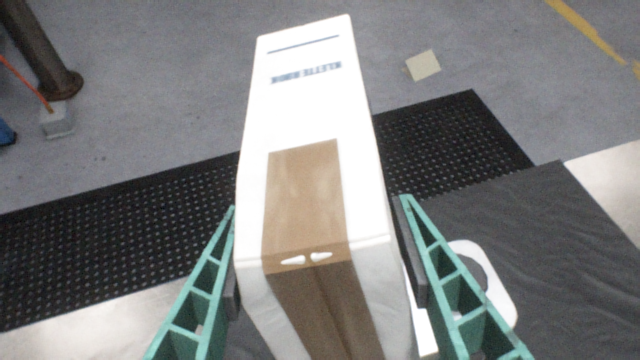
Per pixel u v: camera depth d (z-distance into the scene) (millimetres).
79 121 1956
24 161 1827
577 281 465
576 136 1768
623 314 442
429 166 1702
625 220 508
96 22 2423
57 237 1585
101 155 1827
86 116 1974
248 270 87
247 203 99
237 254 89
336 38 146
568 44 2118
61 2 2565
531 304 453
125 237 1571
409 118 1859
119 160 1806
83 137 1895
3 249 1565
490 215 519
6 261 1546
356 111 114
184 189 1689
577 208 519
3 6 1717
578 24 2207
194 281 90
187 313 87
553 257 483
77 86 2074
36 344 453
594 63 2027
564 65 2029
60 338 456
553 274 471
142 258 1523
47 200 1700
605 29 2174
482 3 2359
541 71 2011
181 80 2093
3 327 1393
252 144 114
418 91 1970
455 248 289
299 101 124
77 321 466
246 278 89
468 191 541
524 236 500
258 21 2358
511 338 72
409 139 1788
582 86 1940
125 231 1587
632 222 506
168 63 2176
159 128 1907
